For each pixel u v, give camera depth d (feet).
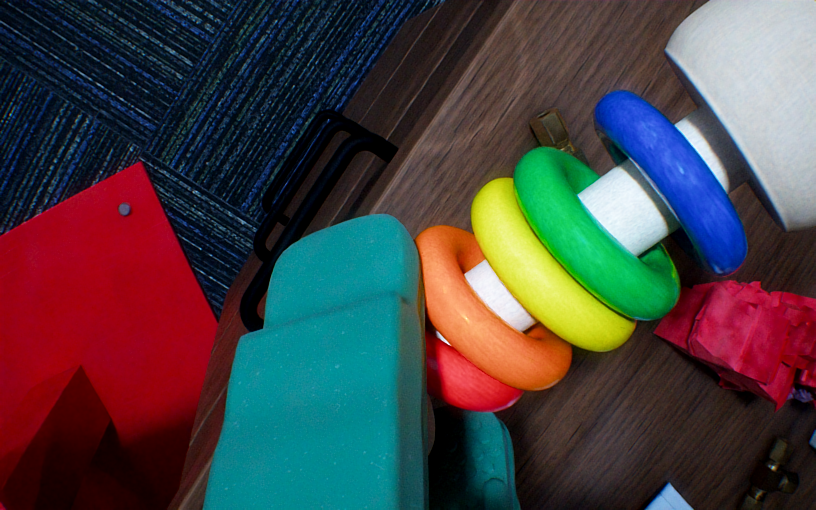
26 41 2.981
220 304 3.449
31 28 2.970
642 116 0.375
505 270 0.407
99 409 3.345
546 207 0.397
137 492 3.577
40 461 2.549
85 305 3.297
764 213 1.084
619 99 0.393
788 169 0.332
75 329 3.316
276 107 3.265
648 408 1.135
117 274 3.288
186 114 3.204
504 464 0.519
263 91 3.237
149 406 3.472
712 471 1.196
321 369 0.348
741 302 0.929
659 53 0.992
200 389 3.492
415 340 0.370
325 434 0.315
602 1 0.960
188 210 3.314
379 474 0.287
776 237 1.099
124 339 3.369
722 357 0.918
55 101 3.079
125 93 3.131
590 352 1.090
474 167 0.991
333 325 0.367
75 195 3.168
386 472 0.287
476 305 0.423
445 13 2.016
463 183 0.994
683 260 1.079
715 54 0.342
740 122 0.335
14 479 2.296
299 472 0.303
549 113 0.952
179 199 3.295
